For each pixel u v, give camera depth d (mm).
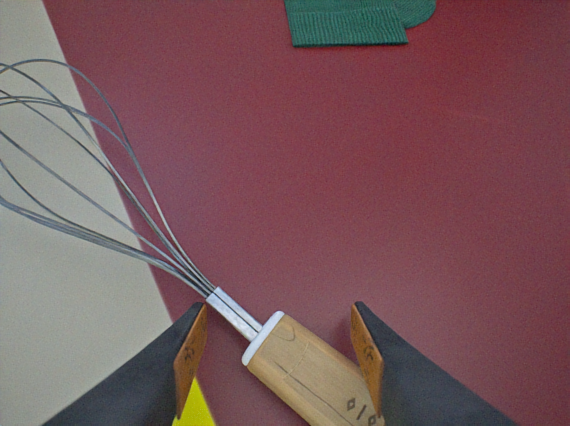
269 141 208
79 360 151
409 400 90
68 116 210
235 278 170
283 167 200
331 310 166
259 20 257
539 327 166
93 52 235
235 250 177
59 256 171
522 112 228
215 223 183
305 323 163
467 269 178
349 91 229
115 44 239
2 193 185
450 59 248
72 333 156
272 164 201
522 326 166
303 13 258
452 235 186
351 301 168
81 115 192
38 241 174
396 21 255
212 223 183
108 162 146
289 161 202
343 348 158
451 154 210
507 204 196
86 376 148
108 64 230
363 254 179
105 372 150
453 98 231
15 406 142
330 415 127
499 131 220
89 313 160
